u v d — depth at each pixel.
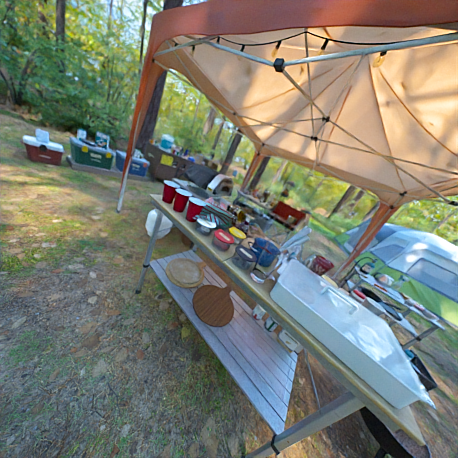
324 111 2.309
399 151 1.944
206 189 1.823
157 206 0.894
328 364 0.444
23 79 4.562
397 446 0.834
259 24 0.824
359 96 1.940
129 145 1.715
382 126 2.032
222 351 0.816
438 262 4.420
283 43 1.233
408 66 1.285
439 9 0.497
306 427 0.522
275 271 0.726
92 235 1.525
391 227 6.483
